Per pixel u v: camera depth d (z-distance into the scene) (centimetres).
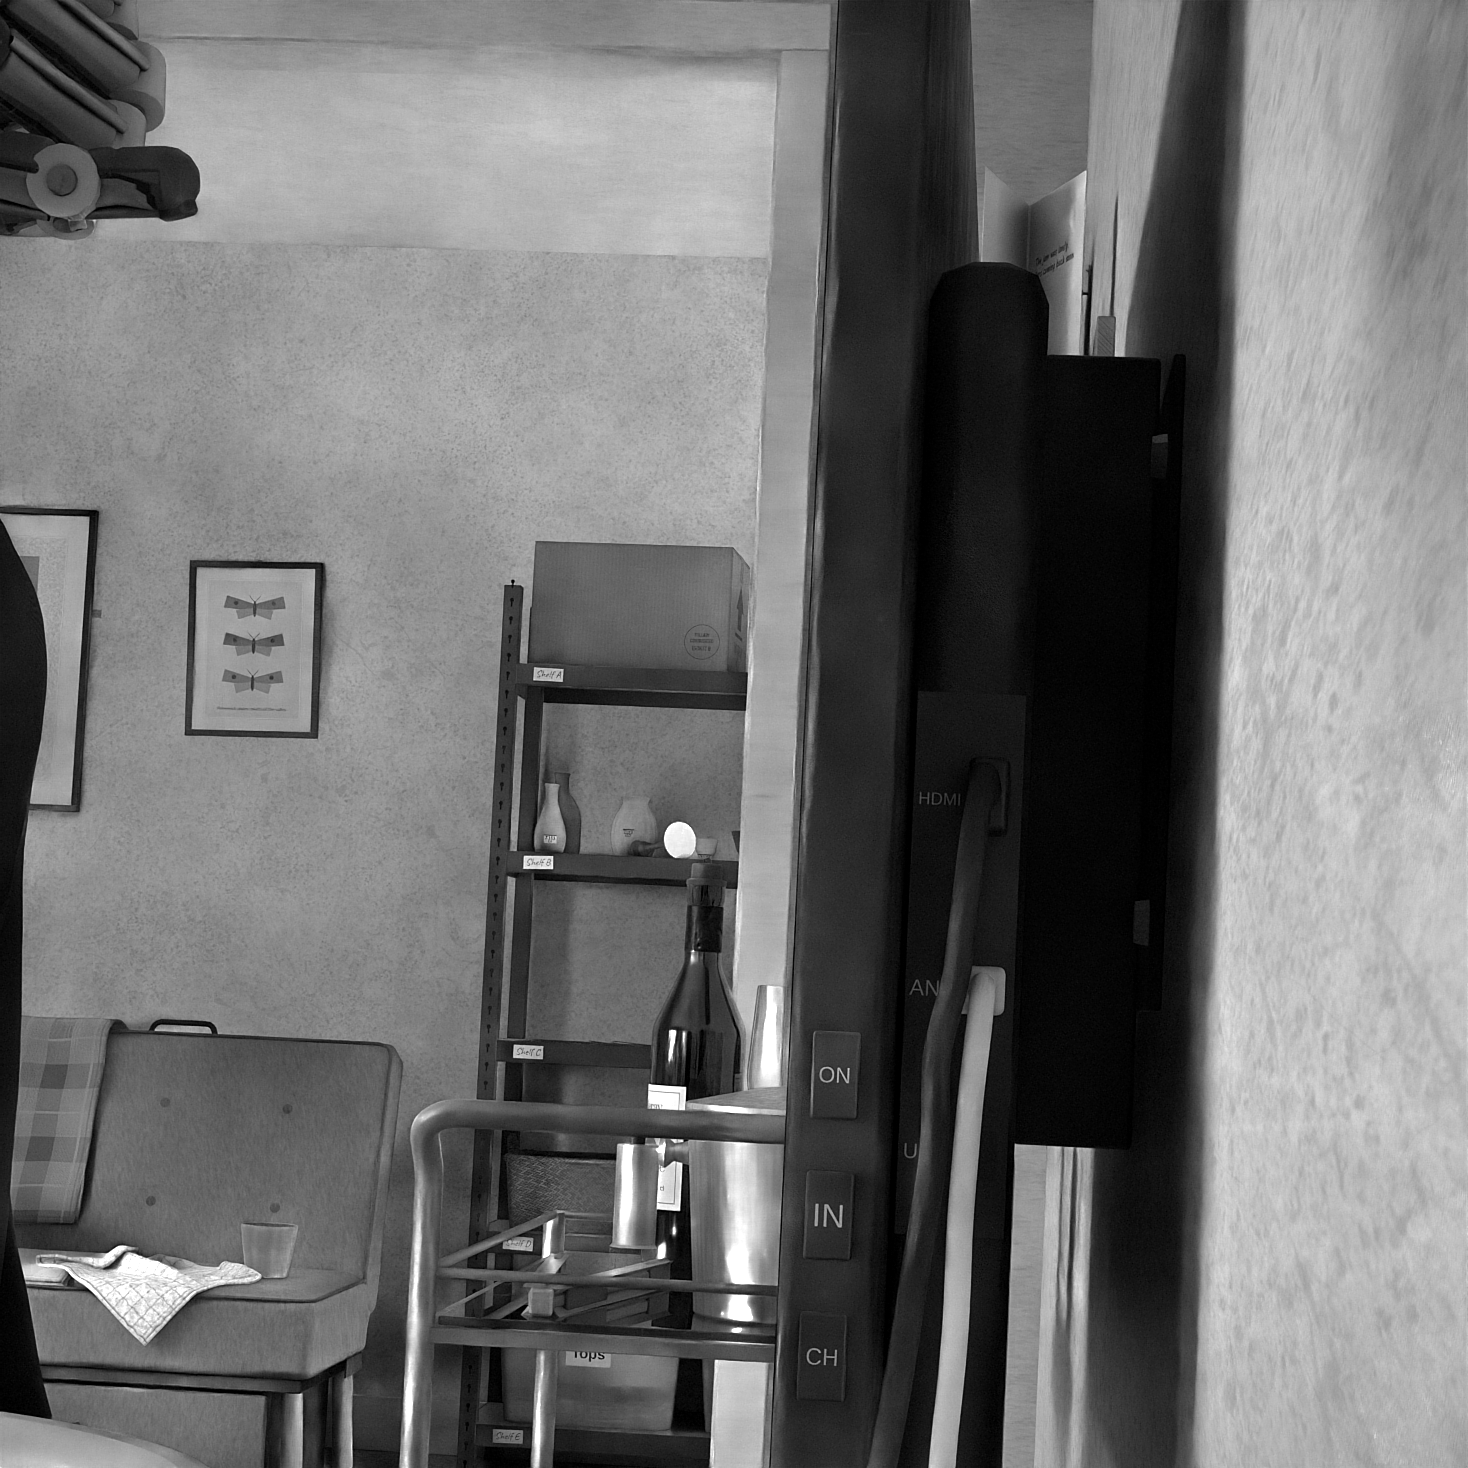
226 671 705.3
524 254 709.4
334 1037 698.4
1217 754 83.1
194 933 702.8
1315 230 60.2
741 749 696.2
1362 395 50.4
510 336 708.1
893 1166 90.9
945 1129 79.2
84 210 49.1
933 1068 79.4
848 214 83.8
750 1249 210.5
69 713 707.8
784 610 365.1
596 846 697.1
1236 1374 67.9
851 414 83.4
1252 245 77.7
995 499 91.2
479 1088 652.6
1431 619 40.8
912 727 91.9
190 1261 615.7
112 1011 702.9
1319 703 55.5
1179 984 96.8
